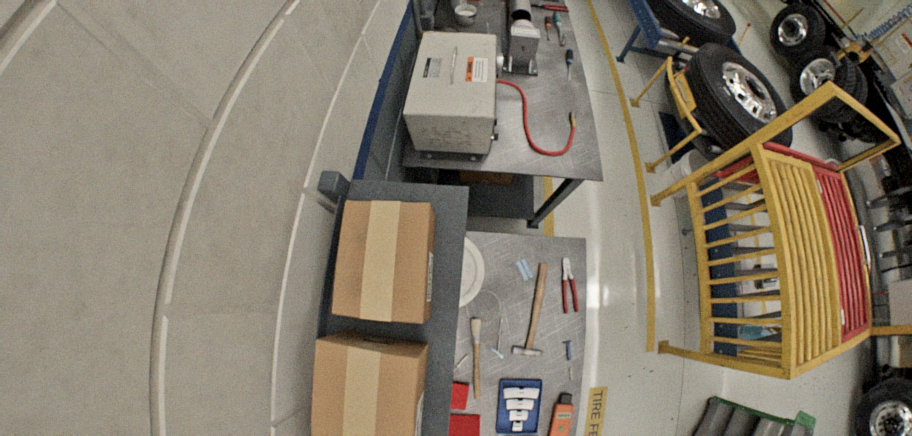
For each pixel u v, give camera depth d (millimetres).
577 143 977
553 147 971
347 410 282
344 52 483
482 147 904
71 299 74
